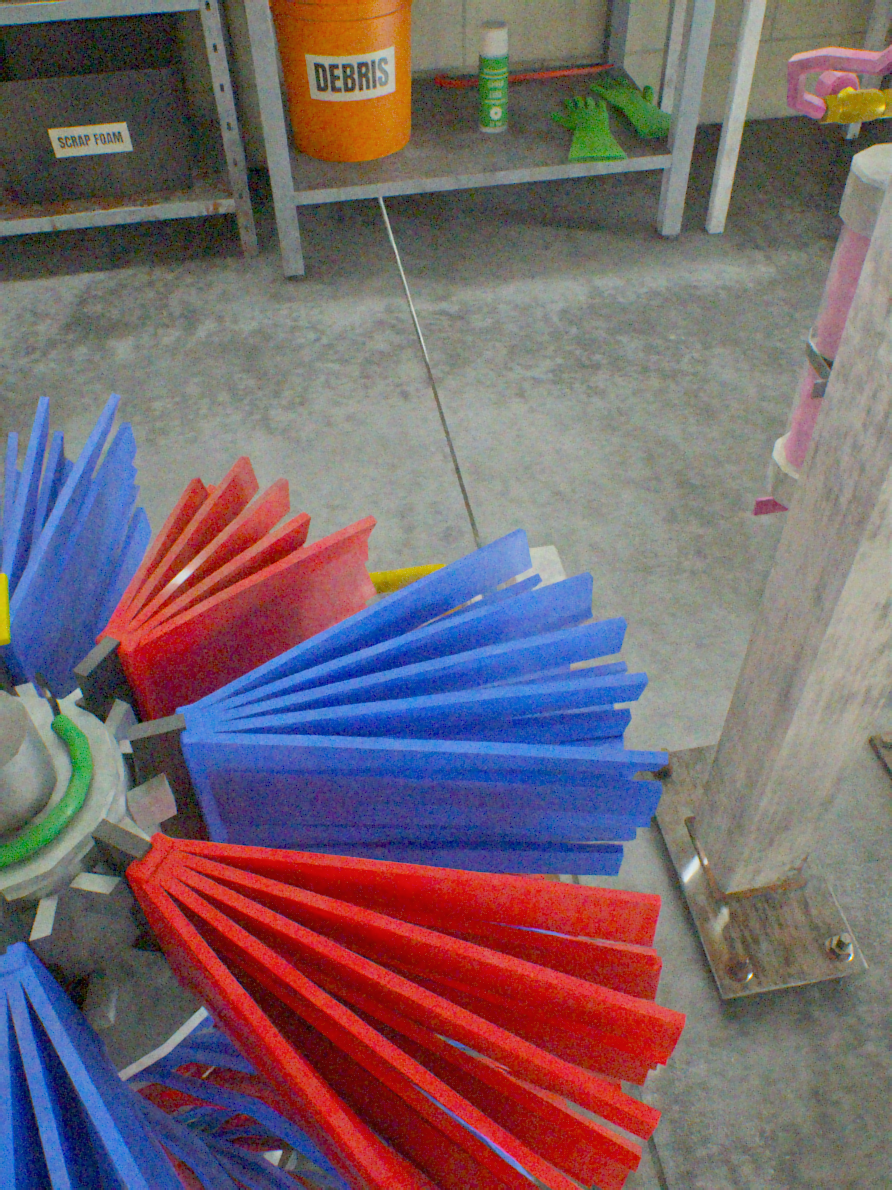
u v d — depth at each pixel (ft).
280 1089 1.621
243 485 2.199
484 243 7.758
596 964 1.624
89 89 6.825
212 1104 2.148
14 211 7.280
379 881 1.519
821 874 3.989
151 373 6.671
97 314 7.176
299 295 7.297
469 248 7.710
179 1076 1.975
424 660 1.876
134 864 1.508
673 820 4.165
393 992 1.406
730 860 3.746
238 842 1.901
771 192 8.234
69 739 1.673
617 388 6.458
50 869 1.546
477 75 8.331
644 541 5.504
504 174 7.148
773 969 3.736
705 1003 3.809
